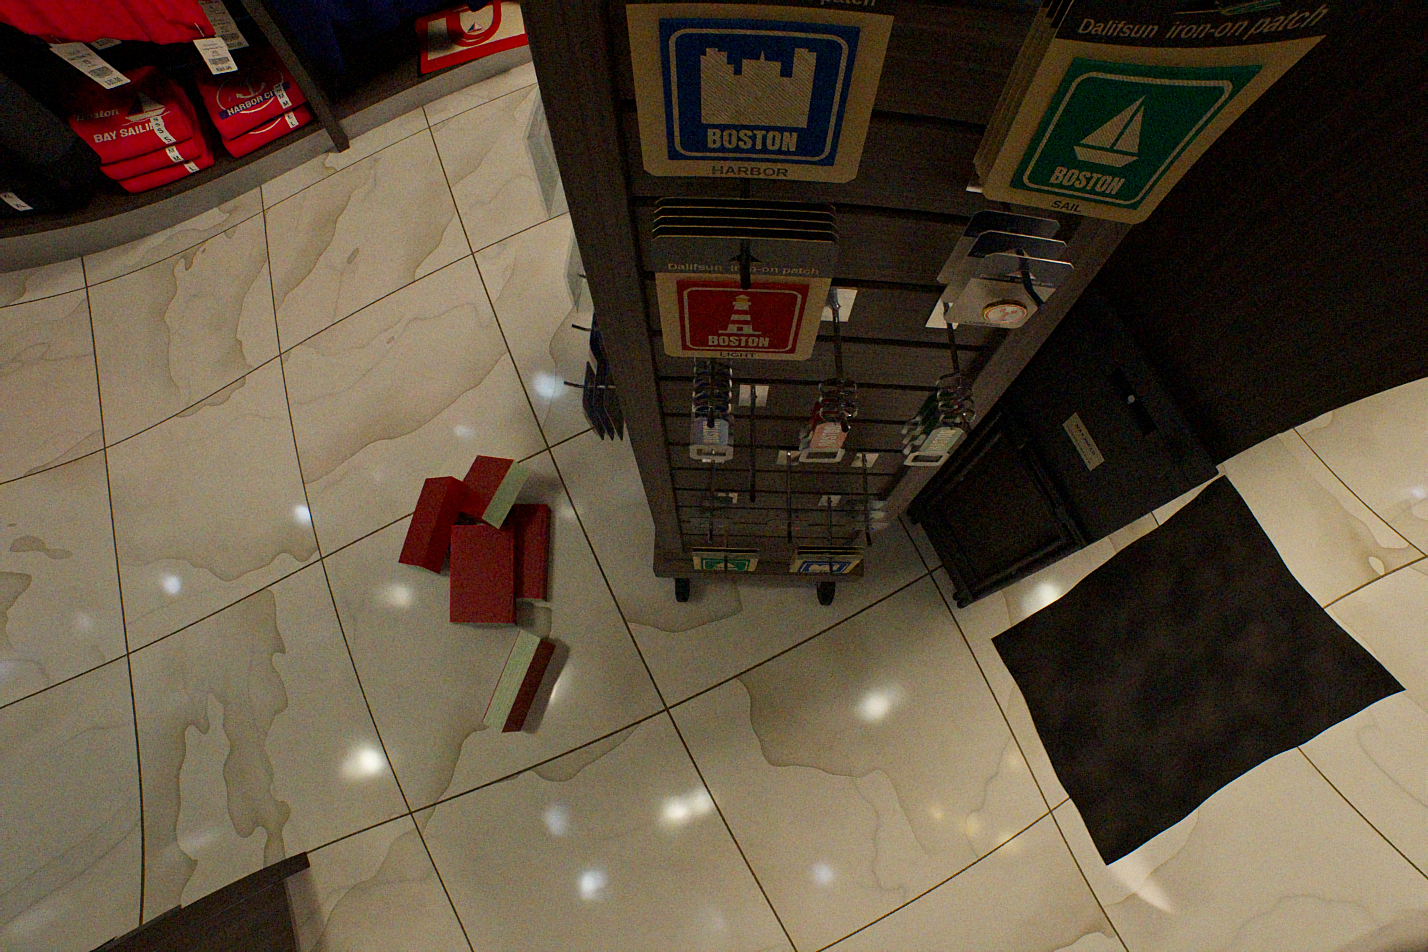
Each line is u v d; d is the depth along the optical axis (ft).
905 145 1.081
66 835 3.969
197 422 5.080
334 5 4.746
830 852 3.993
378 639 4.475
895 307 1.573
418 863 3.923
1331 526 4.699
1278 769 4.063
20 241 5.486
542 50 0.869
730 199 1.005
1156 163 0.725
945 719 4.289
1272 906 3.790
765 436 2.345
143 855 3.910
